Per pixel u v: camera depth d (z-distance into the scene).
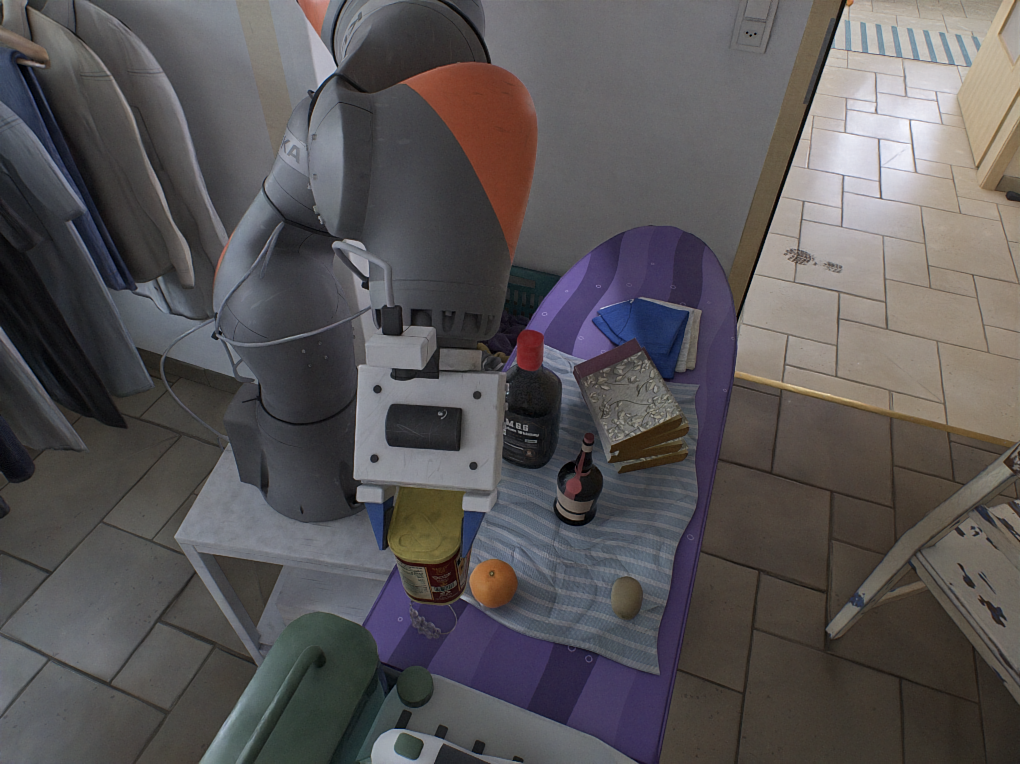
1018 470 1.053
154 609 1.664
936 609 1.698
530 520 0.932
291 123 0.788
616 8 1.652
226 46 1.305
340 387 0.945
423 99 0.439
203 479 1.947
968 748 1.467
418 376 0.474
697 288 1.315
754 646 1.624
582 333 1.214
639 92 1.770
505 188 0.461
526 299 2.320
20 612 1.651
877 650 1.621
